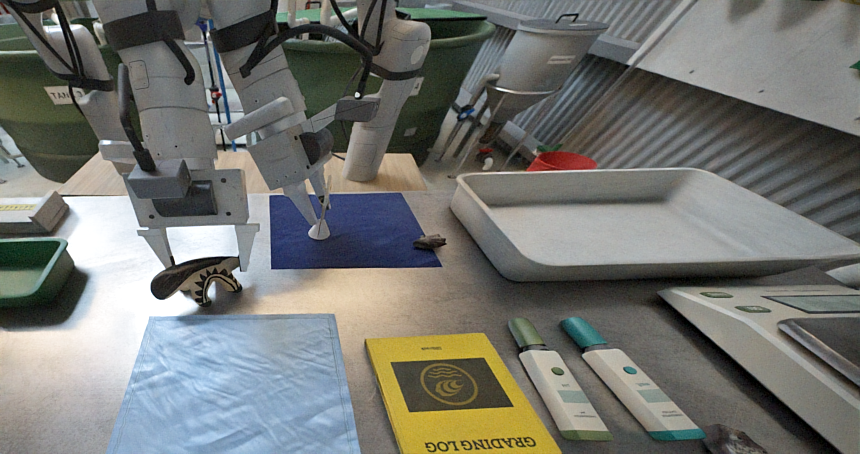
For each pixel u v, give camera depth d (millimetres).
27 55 1525
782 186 1197
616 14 1756
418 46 505
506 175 525
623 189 554
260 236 524
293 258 483
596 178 533
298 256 486
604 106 1835
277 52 316
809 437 298
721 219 495
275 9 284
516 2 2438
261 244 509
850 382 283
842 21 977
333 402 328
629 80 1705
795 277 438
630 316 398
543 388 324
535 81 1676
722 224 493
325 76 1687
